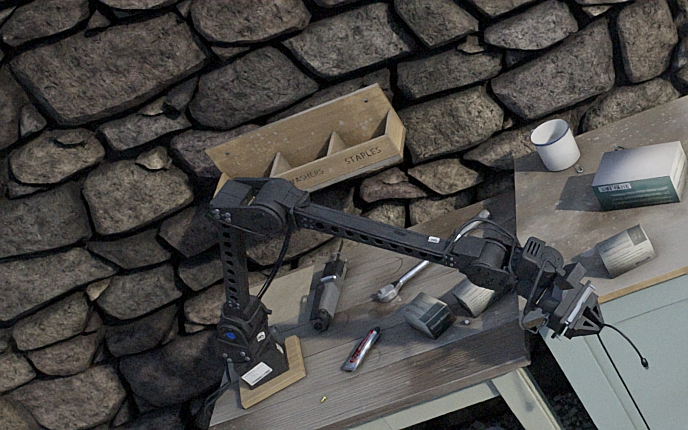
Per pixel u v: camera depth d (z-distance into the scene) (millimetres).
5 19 2153
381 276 2360
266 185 1822
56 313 2583
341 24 2236
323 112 2253
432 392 2028
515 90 2359
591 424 2870
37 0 2113
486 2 2230
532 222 2183
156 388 2786
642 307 1989
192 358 2733
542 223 2169
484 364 2022
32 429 2871
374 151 2208
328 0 2193
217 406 2204
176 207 2454
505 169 2484
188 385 2789
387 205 2546
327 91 2347
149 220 2456
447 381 2021
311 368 2194
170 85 2307
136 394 2813
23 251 2448
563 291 1782
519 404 2153
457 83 2335
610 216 2109
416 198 2547
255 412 2147
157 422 2857
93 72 2204
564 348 2029
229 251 1924
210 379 2783
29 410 2811
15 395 2776
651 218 2059
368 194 2477
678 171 2073
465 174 2485
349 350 2197
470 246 1812
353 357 2144
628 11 2306
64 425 2837
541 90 2367
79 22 2145
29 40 2161
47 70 2197
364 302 2308
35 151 2311
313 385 2149
